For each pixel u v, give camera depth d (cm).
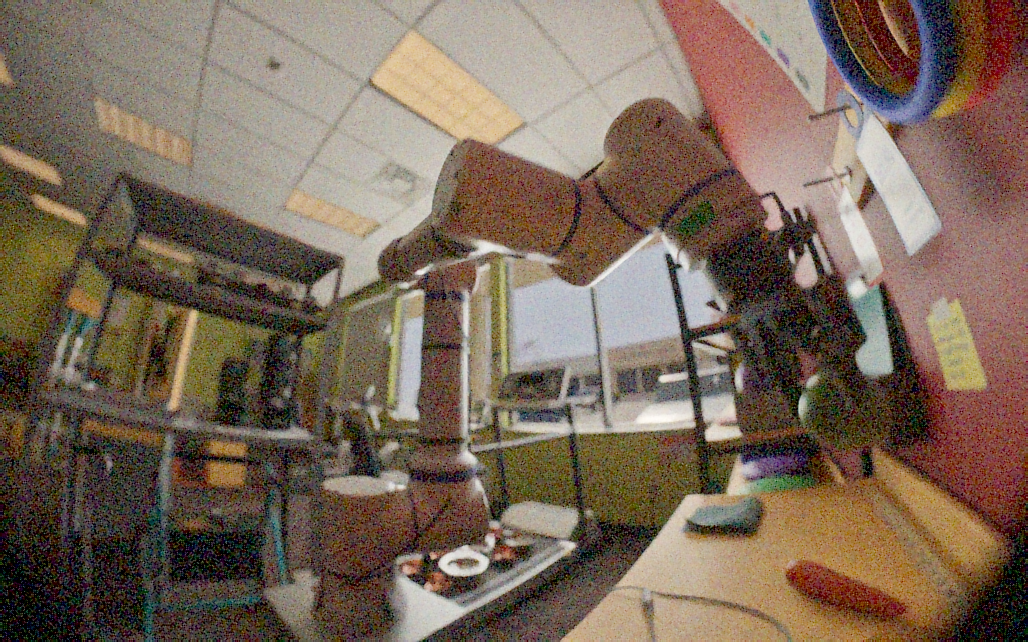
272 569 111.6
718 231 23.1
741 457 123.1
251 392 536.8
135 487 76.9
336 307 126.9
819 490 42.0
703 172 24.7
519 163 29.2
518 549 148.6
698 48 128.4
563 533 164.5
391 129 259.2
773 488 75.0
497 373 329.3
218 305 112.3
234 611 68.8
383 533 45.5
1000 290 10.9
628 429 219.5
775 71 53.1
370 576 40.1
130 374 381.1
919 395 25.2
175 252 473.2
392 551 45.2
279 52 179.6
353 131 257.2
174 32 142.6
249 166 281.8
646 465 200.3
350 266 525.9
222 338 556.9
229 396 101.9
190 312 130.9
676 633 19.6
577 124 261.6
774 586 21.7
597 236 33.0
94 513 55.8
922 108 10.9
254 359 577.3
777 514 39.8
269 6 148.8
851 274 45.8
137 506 73.4
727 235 23.2
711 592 25.1
